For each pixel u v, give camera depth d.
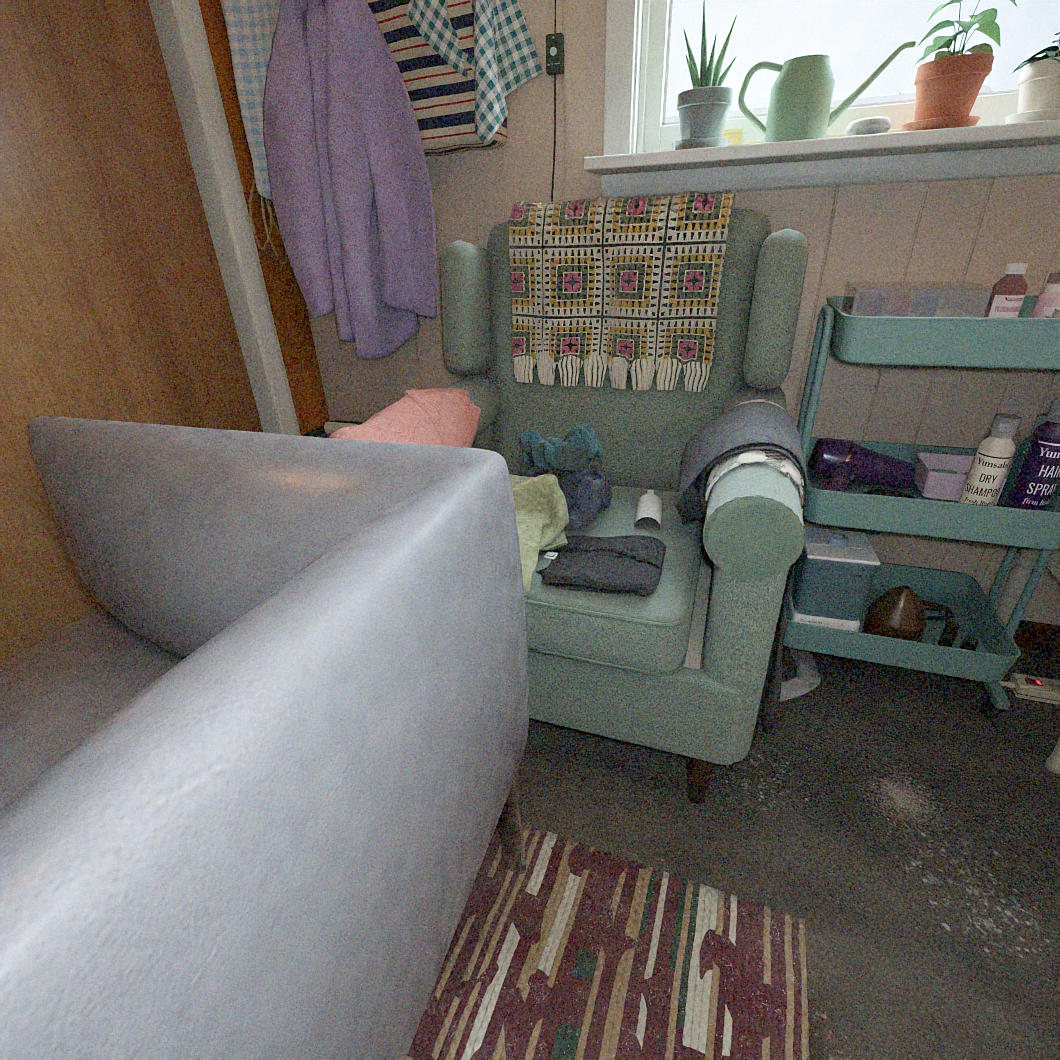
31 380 0.999
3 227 0.934
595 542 0.947
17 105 0.931
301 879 0.301
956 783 1.034
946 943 0.807
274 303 1.474
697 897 0.870
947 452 1.202
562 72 1.132
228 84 1.270
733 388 1.117
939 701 1.211
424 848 0.447
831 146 0.950
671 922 0.840
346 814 0.337
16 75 0.925
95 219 1.063
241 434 0.655
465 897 0.575
